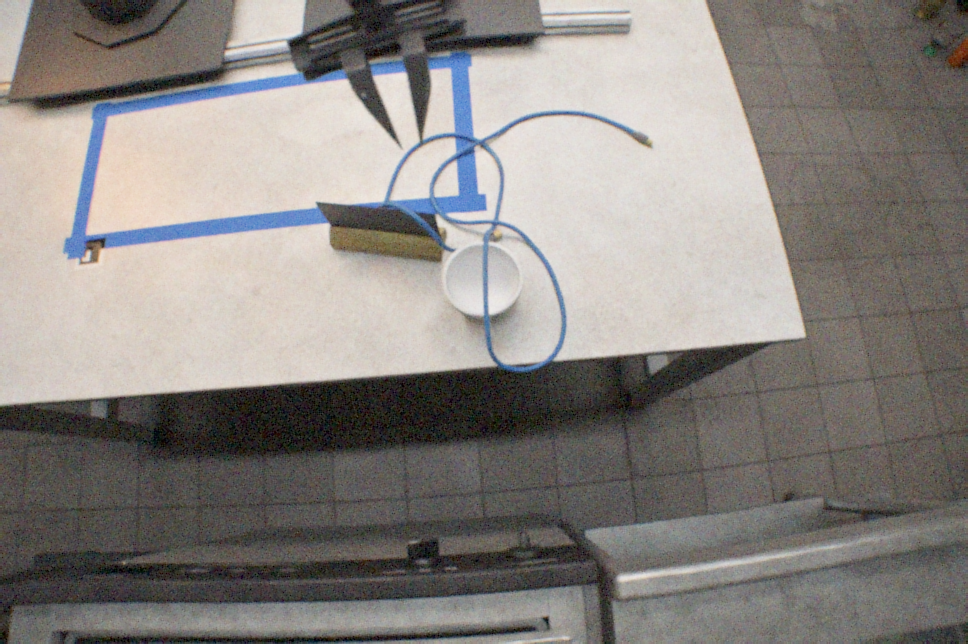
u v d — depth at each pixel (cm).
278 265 68.7
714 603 48.9
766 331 66.3
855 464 137.2
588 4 80.7
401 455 138.7
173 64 73.8
